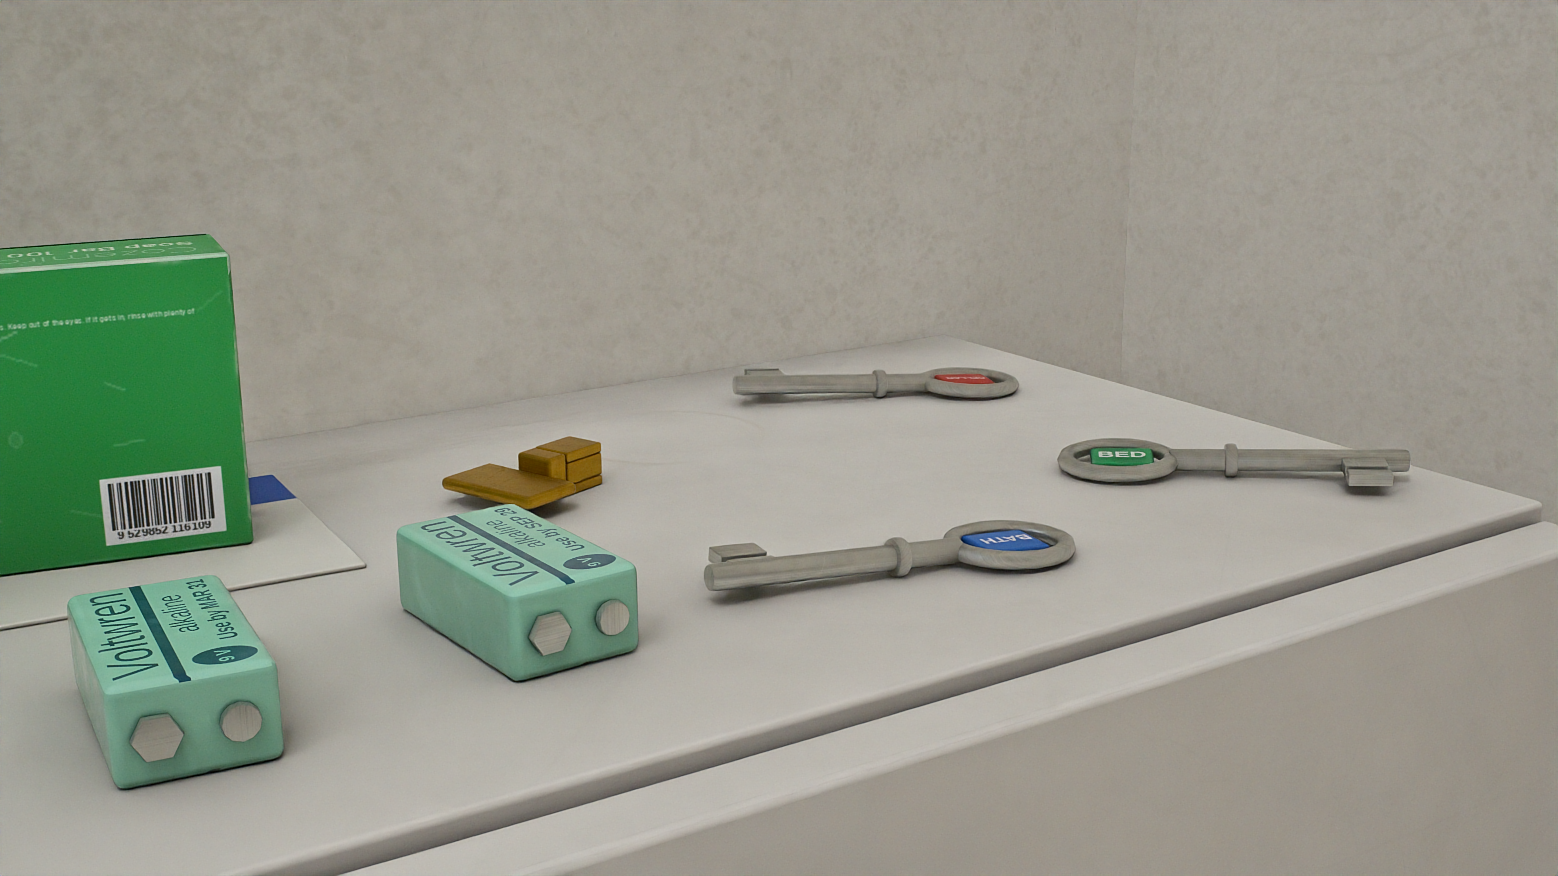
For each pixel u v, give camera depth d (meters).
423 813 0.265
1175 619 0.347
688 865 0.270
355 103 0.459
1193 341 0.604
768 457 0.447
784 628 0.337
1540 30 0.480
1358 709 0.357
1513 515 0.405
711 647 0.328
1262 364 0.581
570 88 0.492
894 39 0.549
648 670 0.317
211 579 0.312
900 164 0.561
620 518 0.401
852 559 0.356
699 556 0.376
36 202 0.421
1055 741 0.309
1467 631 0.373
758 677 0.314
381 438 0.465
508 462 0.443
